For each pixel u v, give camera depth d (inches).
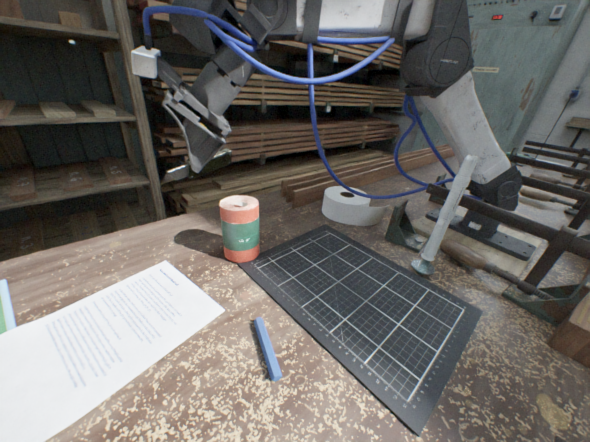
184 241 17.53
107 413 8.48
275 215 21.95
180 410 8.75
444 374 10.53
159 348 10.62
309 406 9.20
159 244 17.00
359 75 124.16
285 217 21.78
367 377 10.18
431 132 103.46
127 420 8.36
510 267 17.11
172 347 10.70
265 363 10.48
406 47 15.44
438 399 9.75
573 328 11.39
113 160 65.89
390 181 32.64
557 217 26.74
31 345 10.14
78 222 63.86
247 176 80.64
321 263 16.44
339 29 13.07
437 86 13.86
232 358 10.55
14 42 50.85
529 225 14.17
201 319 12.05
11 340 10.17
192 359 10.37
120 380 9.39
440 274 16.60
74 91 60.03
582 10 73.34
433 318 13.14
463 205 16.85
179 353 10.54
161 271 14.69
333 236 19.47
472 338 12.36
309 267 15.99
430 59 13.15
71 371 9.50
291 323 12.32
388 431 8.70
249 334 11.61
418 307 13.74
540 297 14.39
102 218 68.62
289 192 23.89
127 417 8.44
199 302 12.94
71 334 10.81
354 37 14.04
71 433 7.92
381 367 10.60
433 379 10.31
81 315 11.67
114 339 10.79
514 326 13.22
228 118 84.47
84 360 9.91
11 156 57.59
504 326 13.17
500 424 9.12
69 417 8.23
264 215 21.79
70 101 60.32
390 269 16.46
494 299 14.91
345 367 10.55
